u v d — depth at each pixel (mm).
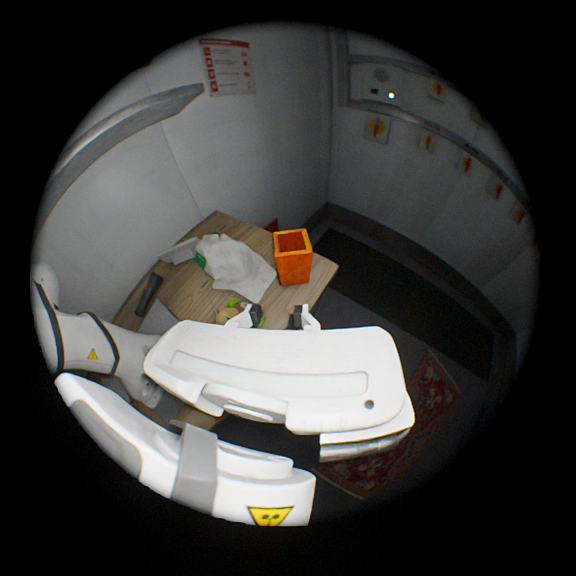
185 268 425
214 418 194
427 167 643
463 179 443
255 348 95
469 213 560
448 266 1036
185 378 63
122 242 308
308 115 629
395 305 1123
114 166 161
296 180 976
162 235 447
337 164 1204
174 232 488
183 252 421
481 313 788
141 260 404
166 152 284
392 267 1347
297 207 1194
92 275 223
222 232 501
